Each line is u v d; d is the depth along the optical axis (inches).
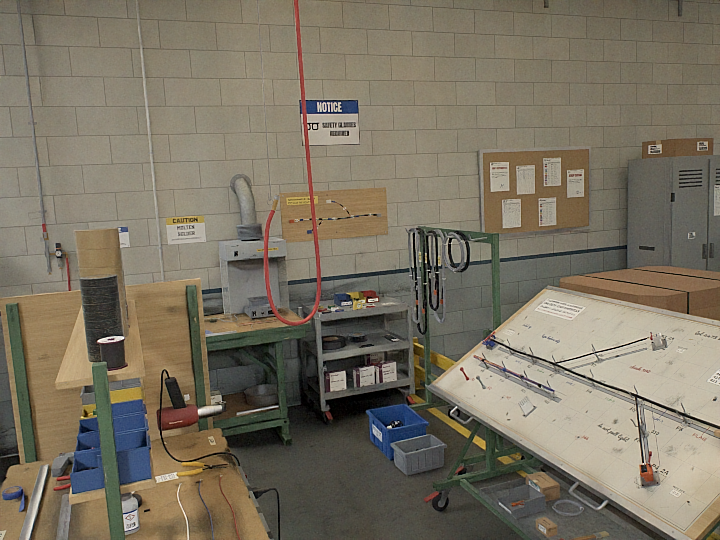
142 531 68.11
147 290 93.57
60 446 91.42
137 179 178.49
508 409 106.90
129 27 173.58
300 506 138.67
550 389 101.41
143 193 179.47
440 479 147.88
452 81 211.60
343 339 190.94
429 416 187.71
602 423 92.12
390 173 206.85
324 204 199.01
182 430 97.68
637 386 94.69
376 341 195.81
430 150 211.31
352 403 202.20
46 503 75.49
